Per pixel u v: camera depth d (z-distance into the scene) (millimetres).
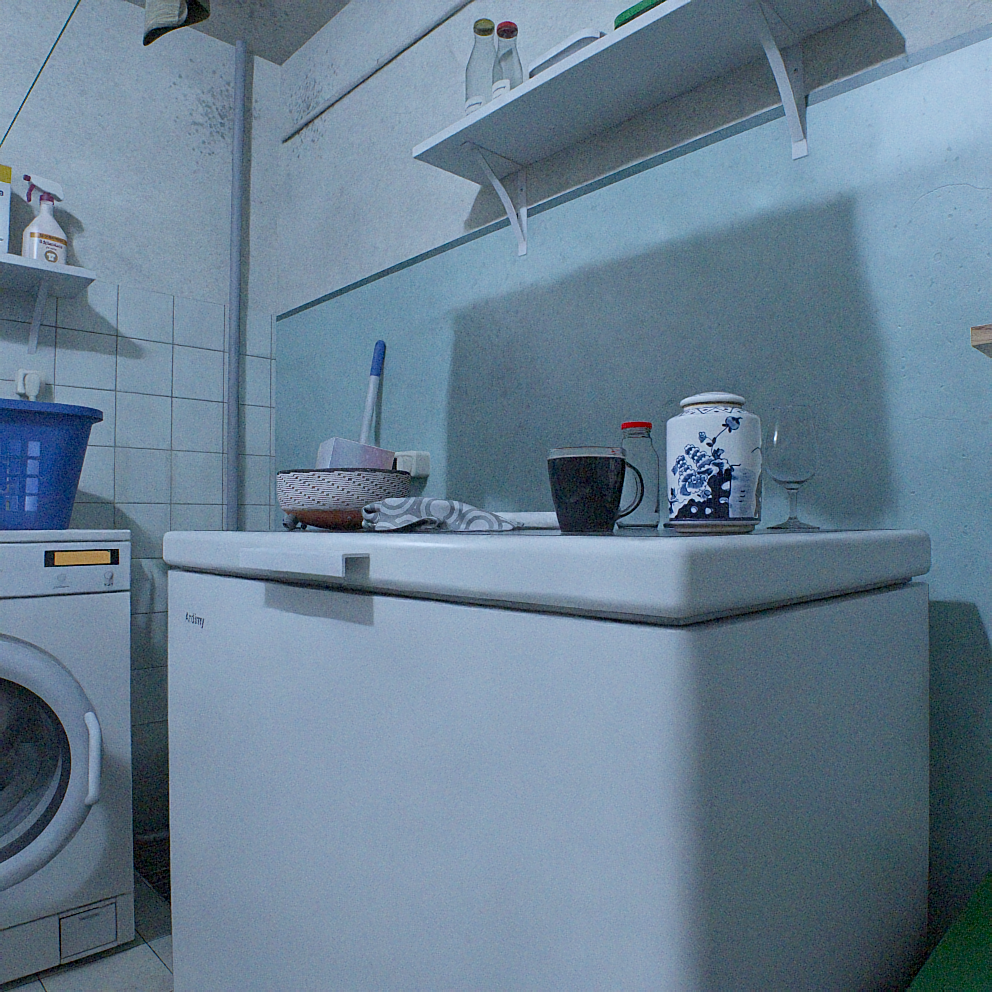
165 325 2113
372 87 1991
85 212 1973
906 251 1020
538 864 609
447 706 696
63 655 1400
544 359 1515
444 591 701
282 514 2300
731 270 1216
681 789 522
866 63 1059
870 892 740
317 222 2184
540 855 608
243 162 2292
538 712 612
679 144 1291
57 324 1917
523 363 1558
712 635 535
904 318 1021
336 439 1188
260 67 2335
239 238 2230
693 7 1059
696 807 523
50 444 1459
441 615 704
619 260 1382
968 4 960
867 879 734
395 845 752
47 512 1474
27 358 1867
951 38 975
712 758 532
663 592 523
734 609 597
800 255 1131
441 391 1751
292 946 904
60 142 1930
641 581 536
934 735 984
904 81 1021
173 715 1191
